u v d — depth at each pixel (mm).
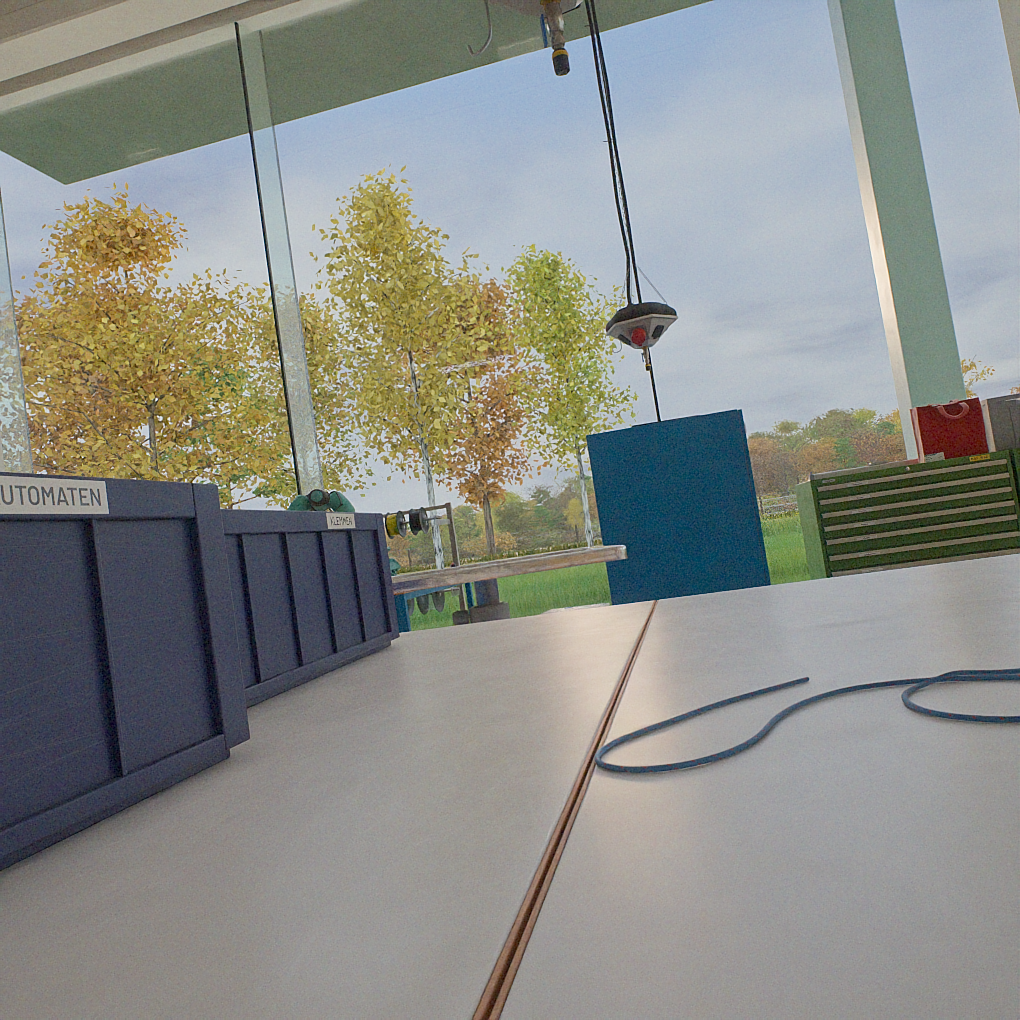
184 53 7782
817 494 4702
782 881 296
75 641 514
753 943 257
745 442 3741
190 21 7239
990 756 395
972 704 489
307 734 701
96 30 7065
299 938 308
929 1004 214
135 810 532
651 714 586
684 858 329
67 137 8877
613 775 454
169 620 602
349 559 1226
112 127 8815
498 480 45332
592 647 974
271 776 570
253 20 7159
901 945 243
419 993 257
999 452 4490
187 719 604
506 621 1472
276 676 949
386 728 676
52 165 9388
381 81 8706
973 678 543
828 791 380
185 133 9138
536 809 416
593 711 624
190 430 22842
